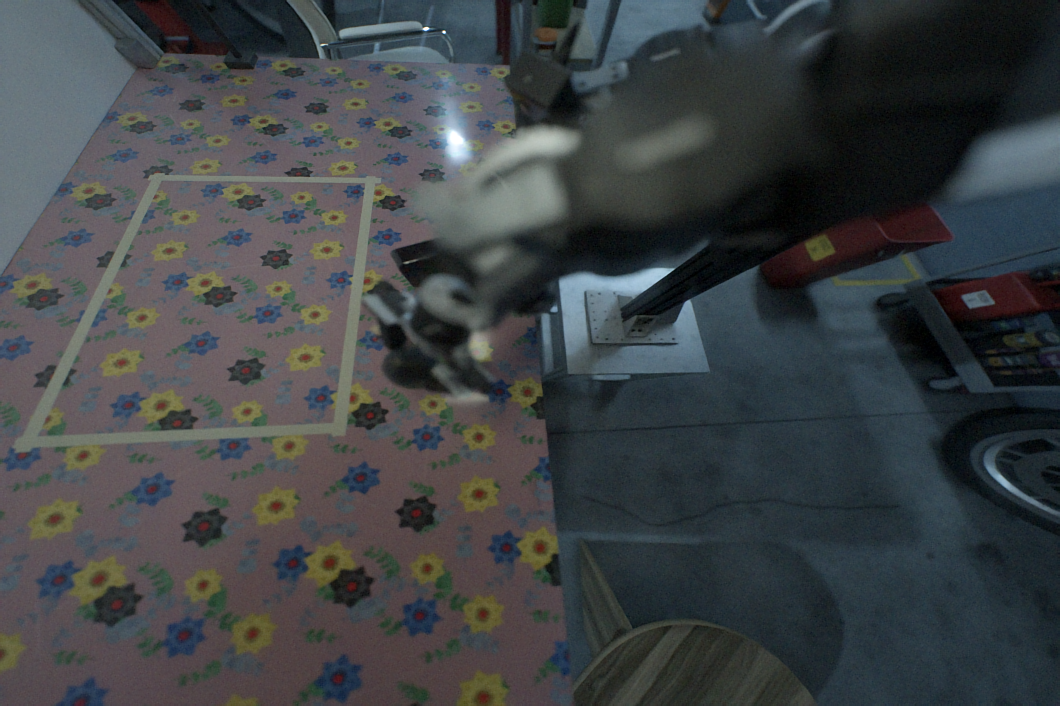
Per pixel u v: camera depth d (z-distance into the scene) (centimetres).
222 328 37.5
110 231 41.8
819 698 81.0
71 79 46.0
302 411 34.4
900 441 108.0
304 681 26.2
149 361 35.6
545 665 27.4
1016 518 100.4
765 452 104.1
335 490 31.7
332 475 32.2
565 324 67.2
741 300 126.6
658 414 107.0
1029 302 92.4
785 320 124.1
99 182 44.8
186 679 25.9
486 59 180.3
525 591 29.3
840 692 81.7
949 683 83.6
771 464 102.7
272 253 41.9
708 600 87.7
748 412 109.0
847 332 123.5
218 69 55.8
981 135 7.4
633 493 97.2
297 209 44.9
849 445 106.5
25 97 41.3
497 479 32.9
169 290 39.0
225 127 50.4
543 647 27.9
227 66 55.6
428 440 34.0
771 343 119.8
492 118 54.7
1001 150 8.3
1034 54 7.2
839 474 102.7
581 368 63.6
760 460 103.0
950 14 6.1
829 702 80.8
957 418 112.3
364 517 30.9
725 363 115.6
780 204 9.9
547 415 104.9
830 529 96.3
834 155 7.8
